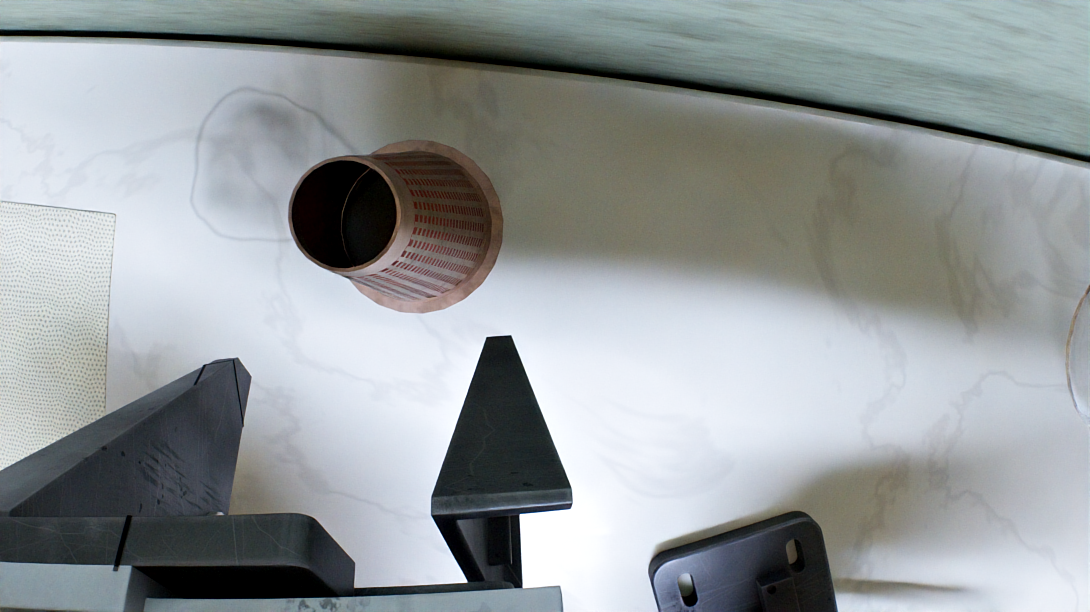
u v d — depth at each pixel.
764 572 0.302
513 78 0.298
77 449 0.127
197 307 0.303
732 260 0.304
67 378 0.304
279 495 0.309
